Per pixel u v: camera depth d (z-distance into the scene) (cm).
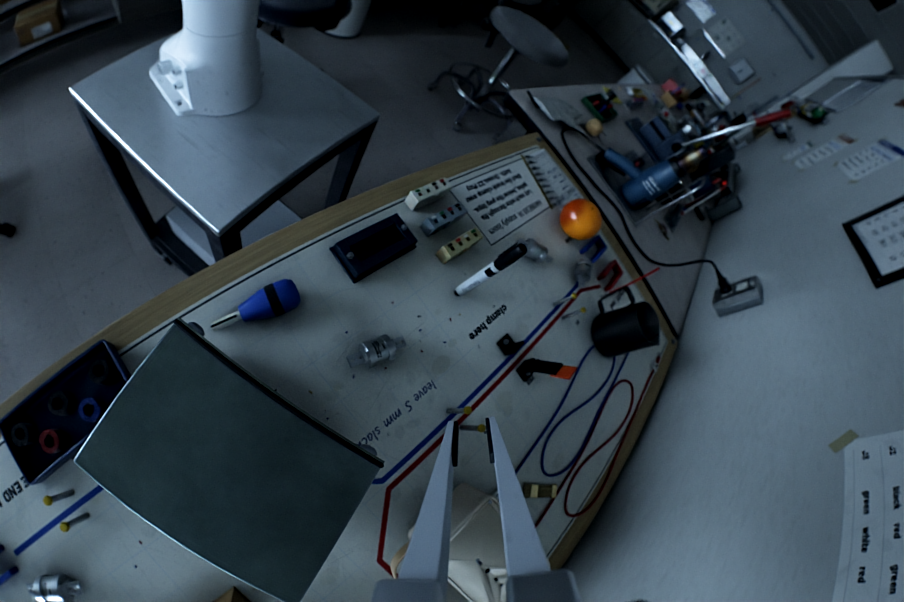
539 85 252.6
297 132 49.8
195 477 14.4
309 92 53.3
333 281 36.9
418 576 7.4
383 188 43.7
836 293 39.2
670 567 29.3
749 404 40.8
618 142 92.0
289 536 15.5
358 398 34.3
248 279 32.8
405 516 32.4
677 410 53.3
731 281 73.9
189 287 29.8
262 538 14.9
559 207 59.8
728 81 353.7
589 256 59.4
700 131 130.0
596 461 45.9
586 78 318.5
